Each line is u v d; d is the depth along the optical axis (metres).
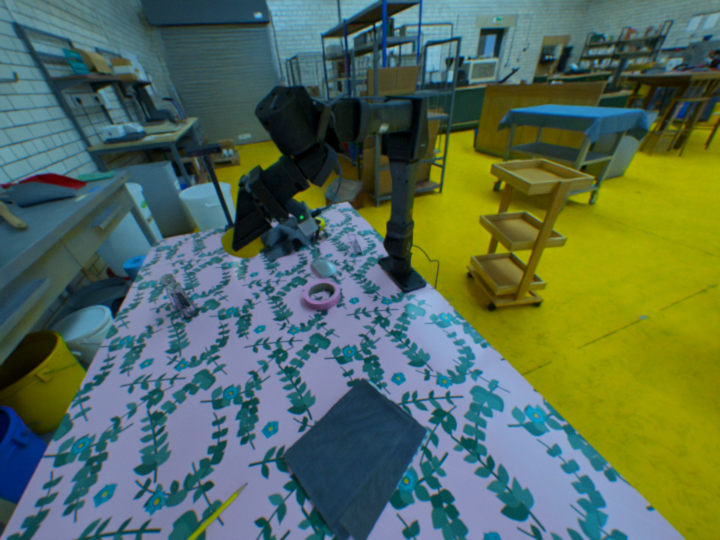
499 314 1.653
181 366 0.615
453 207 2.989
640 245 2.146
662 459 1.008
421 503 0.390
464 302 1.760
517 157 4.200
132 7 5.235
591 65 7.745
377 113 0.468
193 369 0.606
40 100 2.070
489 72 6.099
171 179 2.603
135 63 4.466
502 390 0.517
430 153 3.247
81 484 0.439
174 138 2.656
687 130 3.730
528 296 1.764
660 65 5.734
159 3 5.326
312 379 0.565
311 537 0.369
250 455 0.456
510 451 0.435
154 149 3.906
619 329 1.501
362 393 0.522
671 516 0.883
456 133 6.457
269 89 6.846
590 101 3.141
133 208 1.641
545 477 0.404
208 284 0.868
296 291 0.807
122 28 4.343
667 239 2.188
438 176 3.908
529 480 0.403
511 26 8.167
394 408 0.490
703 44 3.710
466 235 2.466
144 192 2.561
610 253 2.087
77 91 2.596
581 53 9.195
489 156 4.592
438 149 4.346
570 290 1.782
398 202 0.683
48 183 1.244
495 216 1.701
